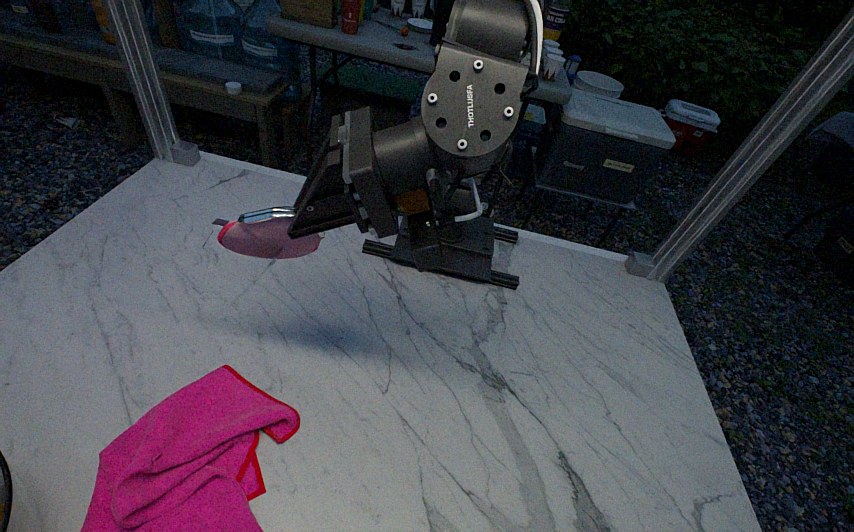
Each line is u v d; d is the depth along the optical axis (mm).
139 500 385
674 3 8161
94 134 2032
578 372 630
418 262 348
